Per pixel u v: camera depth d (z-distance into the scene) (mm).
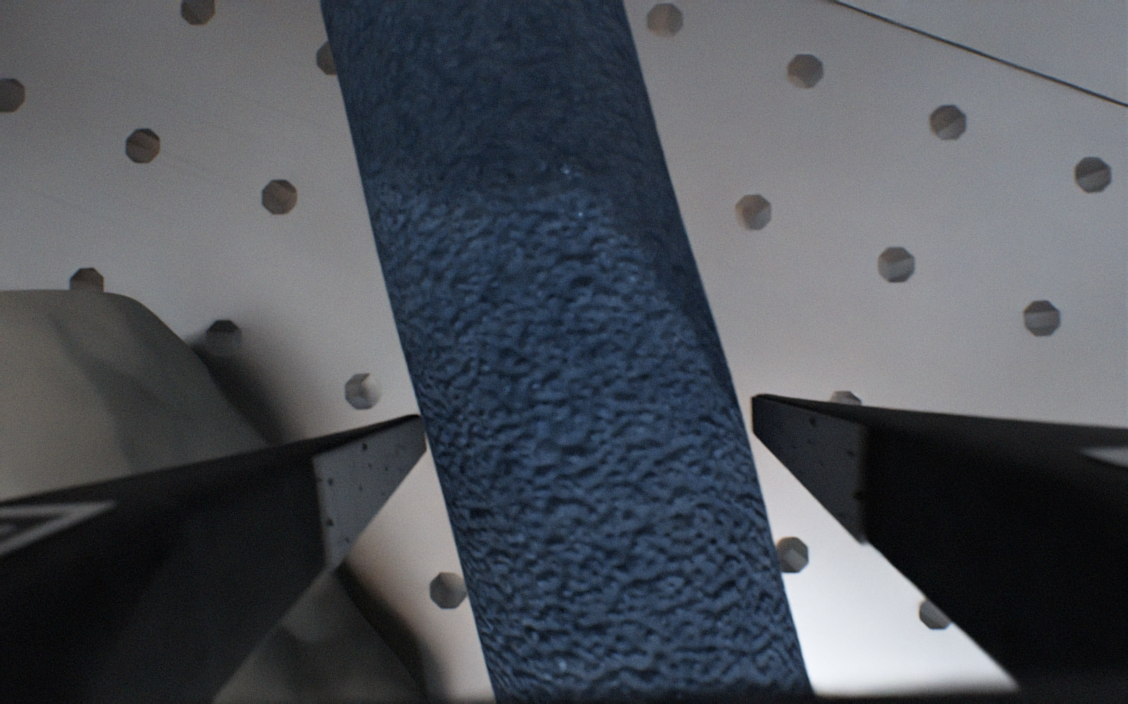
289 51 157
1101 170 155
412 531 152
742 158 154
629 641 84
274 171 156
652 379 87
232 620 53
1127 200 152
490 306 86
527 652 90
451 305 89
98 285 165
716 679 85
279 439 153
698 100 155
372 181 101
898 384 151
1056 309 152
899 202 153
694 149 154
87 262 156
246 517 56
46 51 158
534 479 86
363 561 152
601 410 84
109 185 156
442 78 88
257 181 156
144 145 163
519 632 90
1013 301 152
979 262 152
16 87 162
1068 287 152
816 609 150
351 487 79
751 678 88
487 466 89
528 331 85
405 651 151
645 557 84
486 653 102
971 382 151
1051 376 151
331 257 155
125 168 156
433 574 152
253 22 157
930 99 154
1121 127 153
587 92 91
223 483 55
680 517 86
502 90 87
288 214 155
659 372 88
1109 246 152
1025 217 152
